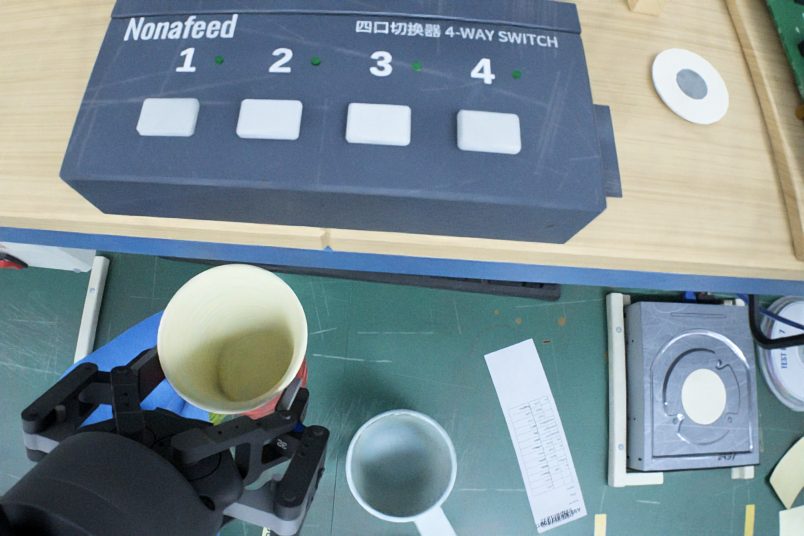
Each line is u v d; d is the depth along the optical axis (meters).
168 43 0.159
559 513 0.436
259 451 0.226
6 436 0.487
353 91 0.149
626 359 0.472
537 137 0.141
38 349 0.517
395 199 0.141
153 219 0.176
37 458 0.204
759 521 0.409
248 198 0.150
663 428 0.419
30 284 0.543
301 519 0.193
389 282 0.510
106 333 0.520
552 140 0.140
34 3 0.218
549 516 0.436
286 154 0.143
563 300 0.503
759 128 0.175
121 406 0.217
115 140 0.148
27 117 0.195
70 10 0.214
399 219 0.156
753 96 0.180
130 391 0.229
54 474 0.144
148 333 0.516
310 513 0.452
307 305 0.518
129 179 0.145
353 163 0.141
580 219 0.141
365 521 0.447
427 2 0.159
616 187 0.169
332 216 0.158
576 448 0.455
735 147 0.173
